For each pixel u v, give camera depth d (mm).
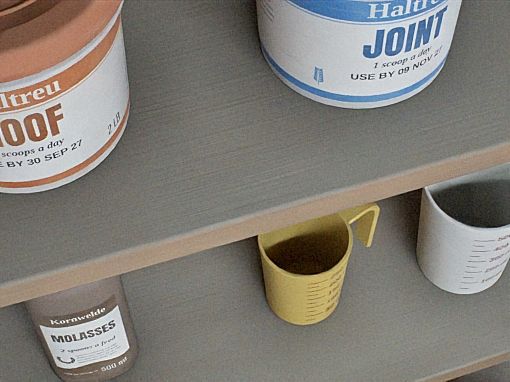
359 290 897
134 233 556
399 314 883
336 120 598
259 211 563
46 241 554
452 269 858
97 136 561
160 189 572
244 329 877
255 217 563
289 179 575
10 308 892
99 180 577
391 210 943
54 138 536
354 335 872
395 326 876
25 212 565
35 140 531
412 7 532
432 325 876
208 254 920
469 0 652
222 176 577
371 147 586
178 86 614
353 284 900
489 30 637
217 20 644
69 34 476
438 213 805
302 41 565
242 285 902
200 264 914
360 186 573
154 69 622
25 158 542
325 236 870
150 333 876
